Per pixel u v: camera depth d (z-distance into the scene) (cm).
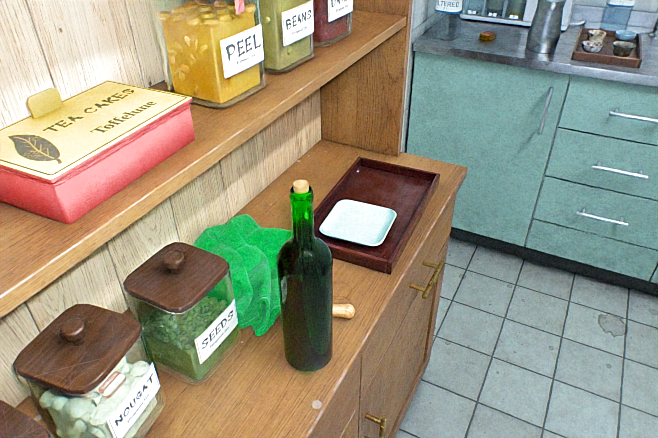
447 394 166.1
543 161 187.6
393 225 105.3
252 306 85.9
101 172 52.2
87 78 69.2
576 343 182.4
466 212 214.3
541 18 168.7
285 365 78.2
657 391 166.2
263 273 87.3
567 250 201.8
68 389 56.6
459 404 163.1
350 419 93.3
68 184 49.0
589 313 193.9
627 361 175.9
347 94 126.9
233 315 77.2
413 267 106.9
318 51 91.8
